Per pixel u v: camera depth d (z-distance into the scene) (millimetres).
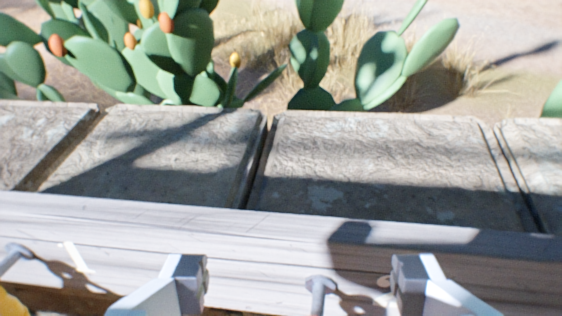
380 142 673
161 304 139
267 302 298
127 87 1276
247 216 263
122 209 277
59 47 1097
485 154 631
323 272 262
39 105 878
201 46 1271
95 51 1113
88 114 824
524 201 575
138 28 2161
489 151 640
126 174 653
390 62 2074
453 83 2871
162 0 1134
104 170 666
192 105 1524
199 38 1246
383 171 614
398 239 240
